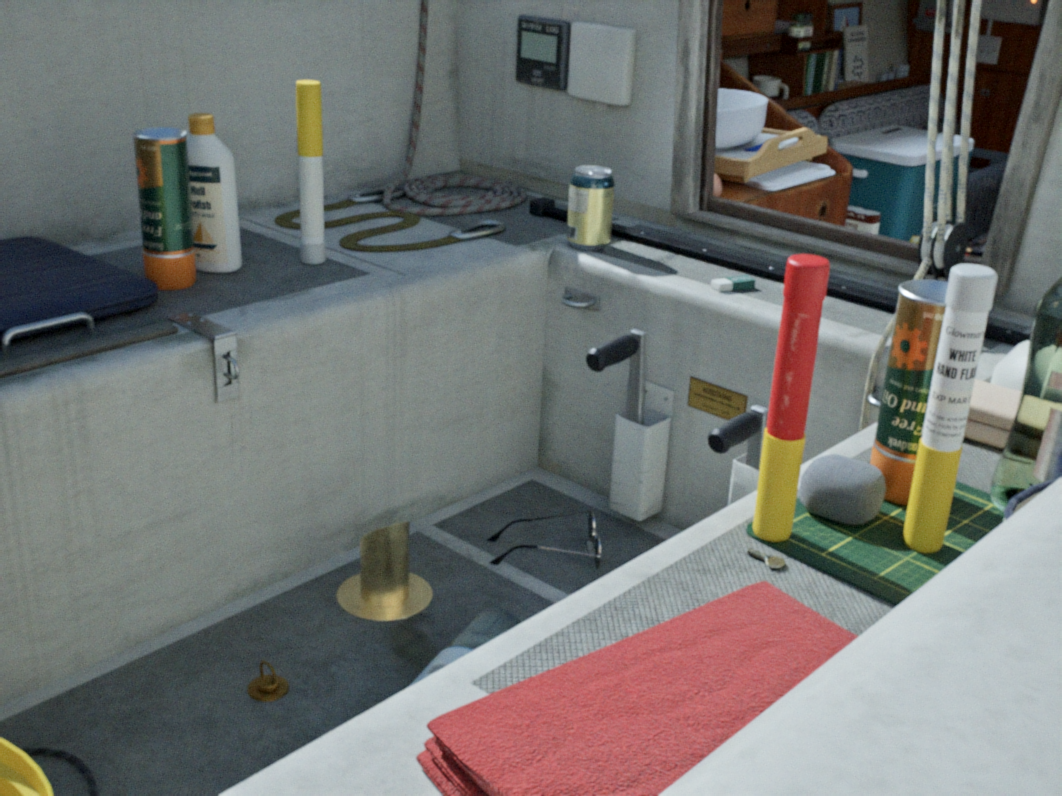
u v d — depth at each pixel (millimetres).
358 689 1454
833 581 1023
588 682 812
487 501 1894
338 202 2047
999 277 1654
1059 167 1586
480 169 2272
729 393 1712
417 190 2114
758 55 3906
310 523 1672
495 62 2179
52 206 1744
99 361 1384
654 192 2022
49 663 1431
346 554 1732
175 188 1565
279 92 1976
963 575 213
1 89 1654
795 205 2716
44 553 1382
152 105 1820
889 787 159
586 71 2020
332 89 2050
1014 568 212
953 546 1080
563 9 2049
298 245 1826
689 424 1777
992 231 1644
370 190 2102
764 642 861
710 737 755
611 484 1829
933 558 1060
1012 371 1401
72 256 1609
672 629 877
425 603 1624
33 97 1688
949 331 996
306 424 1613
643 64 1971
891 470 1138
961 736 169
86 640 1459
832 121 3838
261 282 1660
